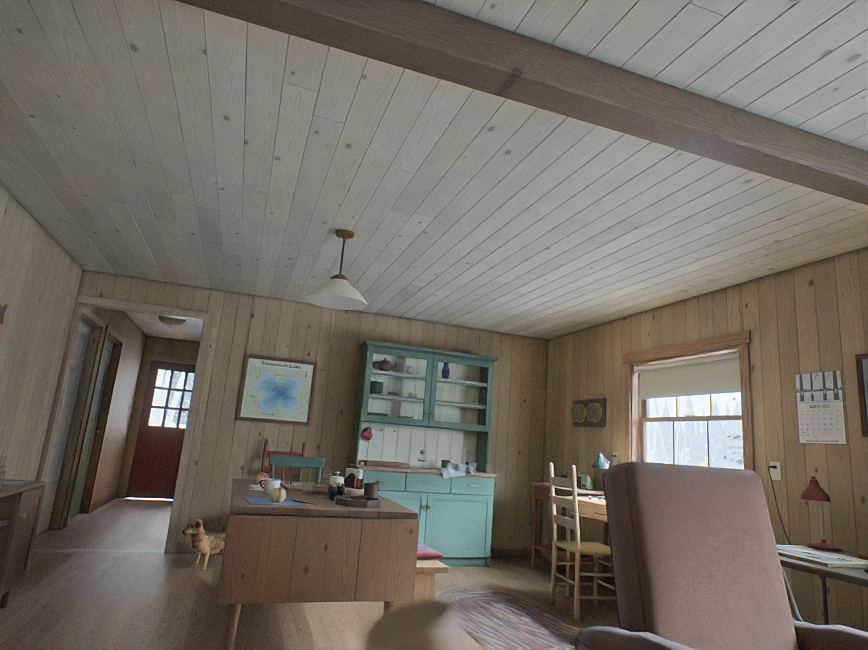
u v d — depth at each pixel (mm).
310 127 2425
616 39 1780
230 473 5141
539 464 6203
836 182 2250
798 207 2810
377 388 5481
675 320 4598
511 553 5899
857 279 3247
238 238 3902
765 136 2081
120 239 4120
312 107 2276
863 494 3051
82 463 6356
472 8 1699
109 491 7594
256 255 4249
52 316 4449
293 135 2500
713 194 2744
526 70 1761
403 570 2762
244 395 5294
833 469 3222
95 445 6684
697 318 4373
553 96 1847
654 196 2812
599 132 2295
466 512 5335
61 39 1983
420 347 5614
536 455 6210
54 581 3784
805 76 1879
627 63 1883
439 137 2425
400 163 2678
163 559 4635
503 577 4941
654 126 1969
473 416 6005
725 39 1744
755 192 2691
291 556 2603
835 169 2184
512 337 6375
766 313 3790
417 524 2826
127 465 8166
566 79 1809
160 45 1974
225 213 3467
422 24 1661
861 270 3232
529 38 1788
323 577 2633
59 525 5494
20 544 3144
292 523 2630
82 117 2487
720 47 1779
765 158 2116
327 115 2324
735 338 3978
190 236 3938
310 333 5615
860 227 2981
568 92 1821
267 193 3131
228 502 5092
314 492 3493
